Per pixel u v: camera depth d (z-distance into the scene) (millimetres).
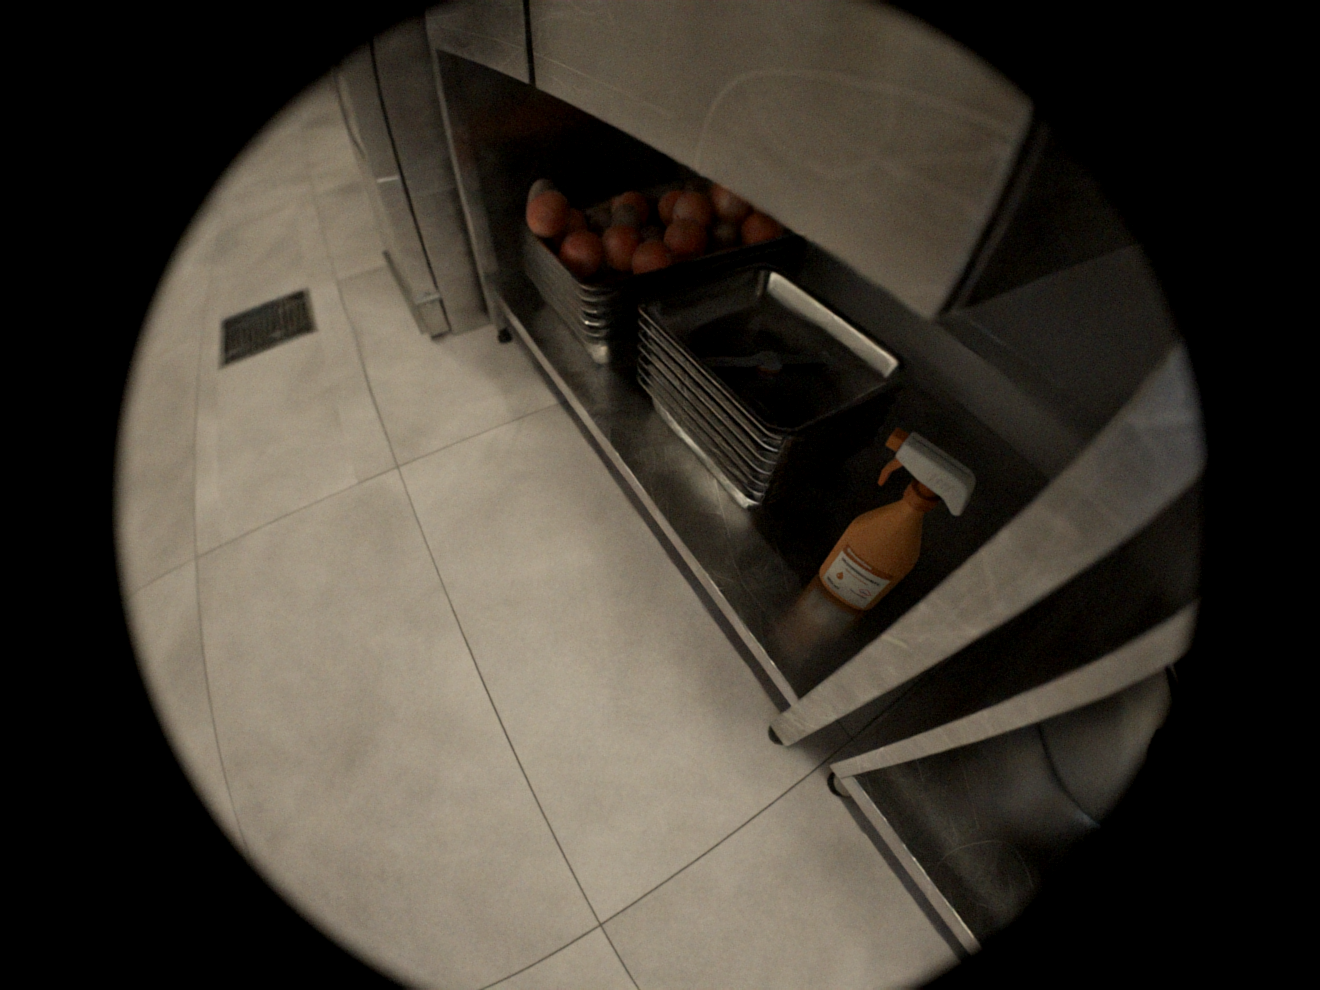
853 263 221
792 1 173
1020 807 497
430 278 1096
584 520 929
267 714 688
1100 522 191
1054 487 205
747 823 648
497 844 617
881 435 820
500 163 986
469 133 830
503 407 1097
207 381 1128
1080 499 196
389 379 1140
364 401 1094
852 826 647
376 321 1278
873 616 626
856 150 191
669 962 544
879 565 541
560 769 680
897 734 440
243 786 619
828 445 622
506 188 1035
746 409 562
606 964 540
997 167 147
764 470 593
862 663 408
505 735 703
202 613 772
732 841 634
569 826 637
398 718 705
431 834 617
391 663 753
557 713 725
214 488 932
